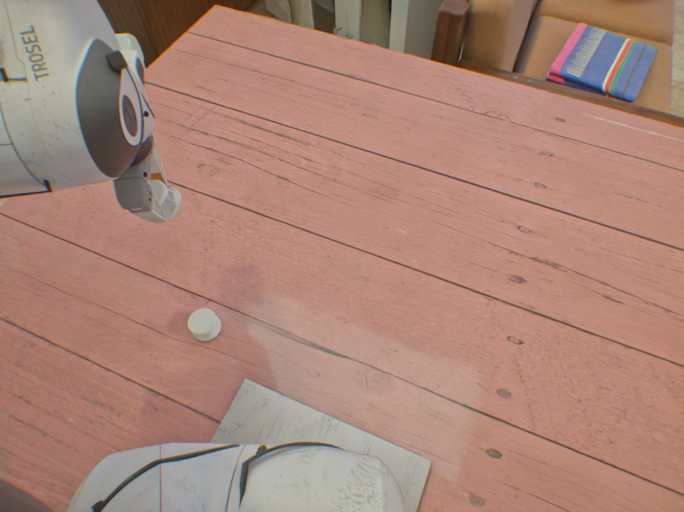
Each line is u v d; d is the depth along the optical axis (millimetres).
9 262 867
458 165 1019
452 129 1081
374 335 798
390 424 718
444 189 980
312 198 962
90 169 334
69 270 859
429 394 744
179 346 782
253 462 332
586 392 749
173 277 854
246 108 1110
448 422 721
